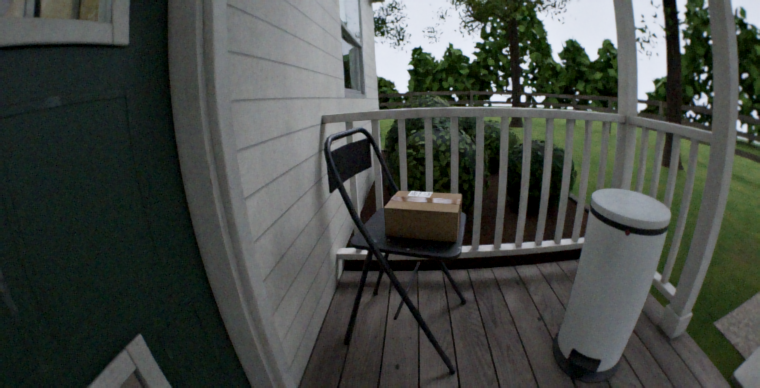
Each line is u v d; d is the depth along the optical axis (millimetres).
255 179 719
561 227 1331
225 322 648
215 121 518
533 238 1593
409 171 1728
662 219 537
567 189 1272
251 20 653
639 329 816
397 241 929
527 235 1639
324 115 1305
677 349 621
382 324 1185
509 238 1634
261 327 659
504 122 1230
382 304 1318
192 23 444
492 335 1040
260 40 714
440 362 952
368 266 928
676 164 784
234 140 574
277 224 842
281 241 864
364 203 2430
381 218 1121
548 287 1262
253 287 628
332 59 1492
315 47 1200
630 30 957
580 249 1468
